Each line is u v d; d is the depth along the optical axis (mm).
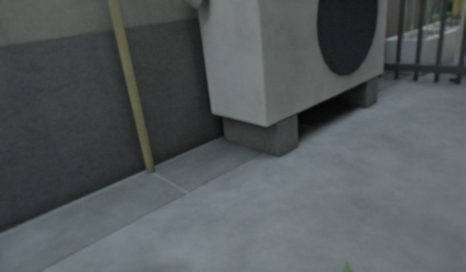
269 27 939
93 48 928
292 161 1063
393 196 828
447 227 704
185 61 1140
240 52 997
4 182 849
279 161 1073
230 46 1020
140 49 1022
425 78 1782
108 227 837
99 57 944
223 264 677
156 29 1044
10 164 850
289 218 793
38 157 891
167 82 1109
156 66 1070
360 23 1258
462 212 744
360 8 1236
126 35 984
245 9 926
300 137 1234
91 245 781
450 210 754
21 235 847
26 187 886
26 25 816
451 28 2081
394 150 1055
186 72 1152
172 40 1090
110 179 1043
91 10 908
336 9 1134
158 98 1099
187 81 1162
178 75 1132
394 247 668
